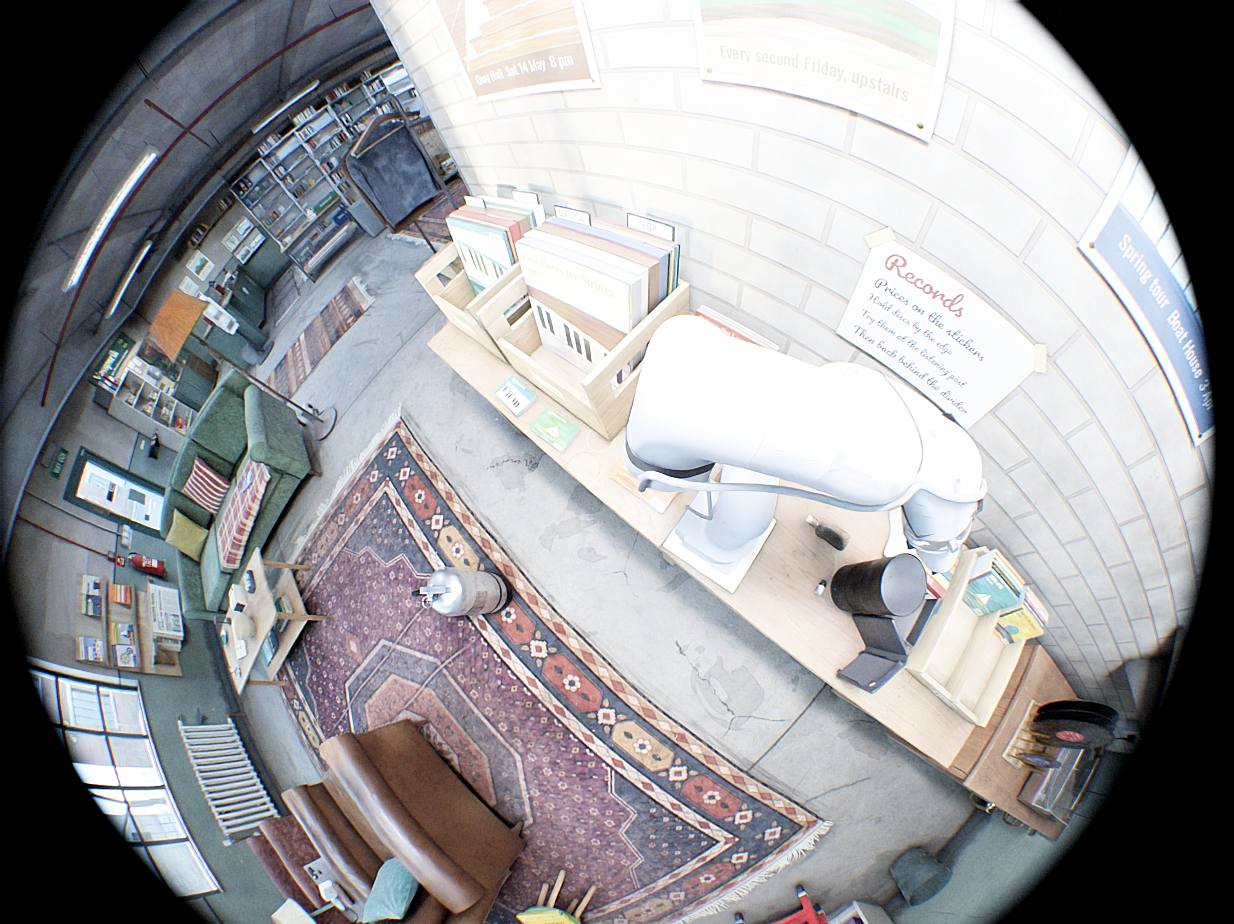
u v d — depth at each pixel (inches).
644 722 43.00
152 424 73.28
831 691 38.30
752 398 6.61
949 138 4.73
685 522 23.34
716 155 14.49
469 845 25.54
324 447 79.64
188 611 43.89
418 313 90.93
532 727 45.29
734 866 27.27
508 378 35.66
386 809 22.95
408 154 55.71
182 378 105.28
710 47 8.19
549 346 34.32
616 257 21.29
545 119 18.72
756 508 14.98
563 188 25.58
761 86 8.90
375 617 57.59
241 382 61.97
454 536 60.95
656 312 23.09
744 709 40.80
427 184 65.55
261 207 122.18
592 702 45.69
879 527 22.68
